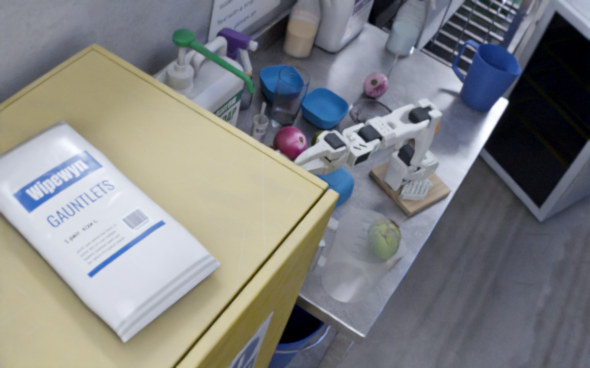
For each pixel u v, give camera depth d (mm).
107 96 904
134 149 851
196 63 1163
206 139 889
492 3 2399
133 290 678
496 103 1728
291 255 804
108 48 1072
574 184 2546
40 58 925
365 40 1785
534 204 2683
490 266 2481
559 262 2571
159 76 1168
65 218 719
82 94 897
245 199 835
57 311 678
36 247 704
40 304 678
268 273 773
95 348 661
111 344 668
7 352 633
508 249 2559
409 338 2197
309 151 1062
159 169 838
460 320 2287
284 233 813
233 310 731
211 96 1176
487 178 2805
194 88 1166
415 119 1213
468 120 1651
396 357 2138
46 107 867
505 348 2244
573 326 2368
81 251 696
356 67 1694
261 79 1518
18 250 715
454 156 1549
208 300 729
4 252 709
